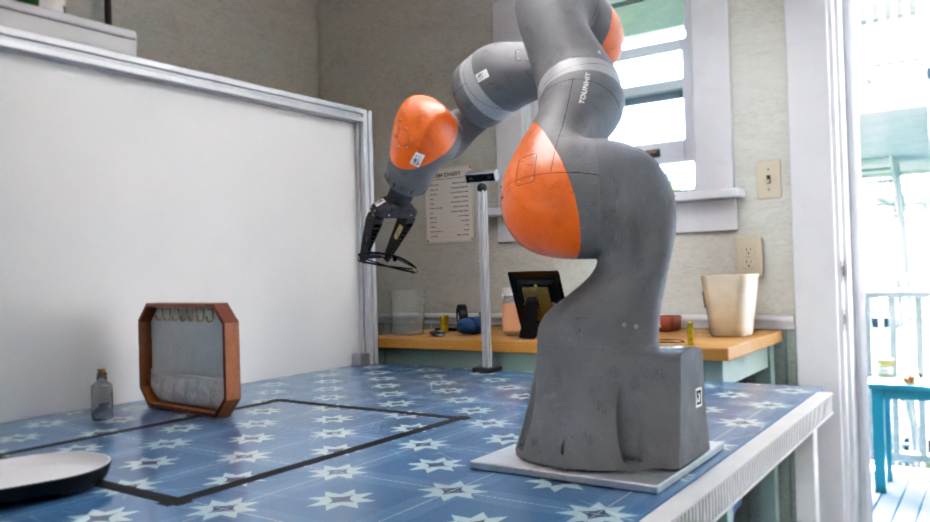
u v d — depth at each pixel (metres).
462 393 1.768
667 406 1.013
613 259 1.068
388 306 3.208
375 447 1.237
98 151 1.734
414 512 0.893
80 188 1.697
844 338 2.252
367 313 2.397
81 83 1.706
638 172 1.053
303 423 1.459
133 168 1.803
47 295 1.631
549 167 1.067
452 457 1.155
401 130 1.580
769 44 2.358
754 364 2.152
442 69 3.049
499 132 2.880
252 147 2.093
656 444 1.011
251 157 2.089
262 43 3.173
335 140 2.355
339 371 2.245
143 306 1.812
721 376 1.889
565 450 1.024
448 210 3.030
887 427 3.901
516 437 1.282
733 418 1.388
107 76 1.757
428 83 3.088
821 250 2.261
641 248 1.053
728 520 1.885
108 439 1.360
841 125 2.283
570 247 1.080
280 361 2.149
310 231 2.258
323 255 2.298
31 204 1.610
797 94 2.296
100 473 1.033
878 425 3.708
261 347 2.096
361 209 2.418
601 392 1.029
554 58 1.240
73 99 1.690
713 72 2.435
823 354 2.259
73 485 0.993
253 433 1.377
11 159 1.580
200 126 1.958
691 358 1.044
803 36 2.286
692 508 0.909
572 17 1.260
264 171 2.124
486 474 1.052
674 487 0.964
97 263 1.724
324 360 2.288
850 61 2.400
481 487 0.989
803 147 2.288
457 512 0.888
